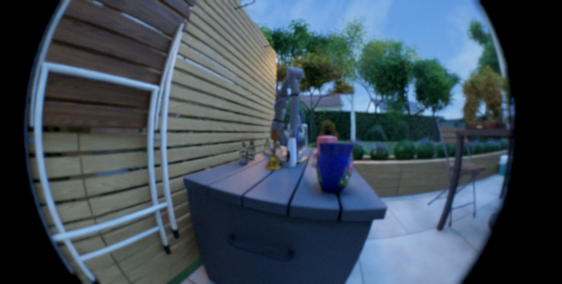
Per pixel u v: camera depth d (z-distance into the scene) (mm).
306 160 742
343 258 234
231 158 817
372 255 483
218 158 703
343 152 307
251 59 1009
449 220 376
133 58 232
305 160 742
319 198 295
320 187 362
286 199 297
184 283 326
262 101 1243
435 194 828
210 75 619
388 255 431
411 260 307
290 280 273
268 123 1402
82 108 130
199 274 409
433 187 905
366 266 419
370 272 369
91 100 151
